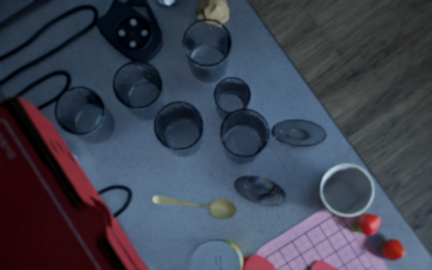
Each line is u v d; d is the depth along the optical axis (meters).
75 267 0.588
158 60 1.321
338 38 2.245
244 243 1.284
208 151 1.302
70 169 0.634
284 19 2.253
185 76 1.317
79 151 1.302
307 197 1.293
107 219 0.642
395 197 2.190
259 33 1.326
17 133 0.600
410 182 2.195
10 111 0.634
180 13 1.331
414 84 2.229
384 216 1.289
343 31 2.248
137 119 1.309
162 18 1.330
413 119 2.217
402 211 2.186
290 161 1.300
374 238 1.284
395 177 2.197
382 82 2.230
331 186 1.286
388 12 2.254
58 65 1.320
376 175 2.198
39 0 1.334
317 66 2.236
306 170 1.298
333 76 2.232
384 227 1.286
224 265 1.178
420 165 2.201
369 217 1.258
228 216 1.280
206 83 1.316
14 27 1.328
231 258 1.179
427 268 1.278
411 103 2.222
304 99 1.312
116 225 0.716
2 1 1.236
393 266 1.279
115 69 1.319
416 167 2.200
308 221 1.285
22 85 1.316
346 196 1.283
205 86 1.315
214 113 1.310
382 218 1.288
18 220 0.592
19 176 0.596
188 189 1.295
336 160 1.300
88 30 1.327
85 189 0.649
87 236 0.591
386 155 2.205
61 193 0.595
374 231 1.260
